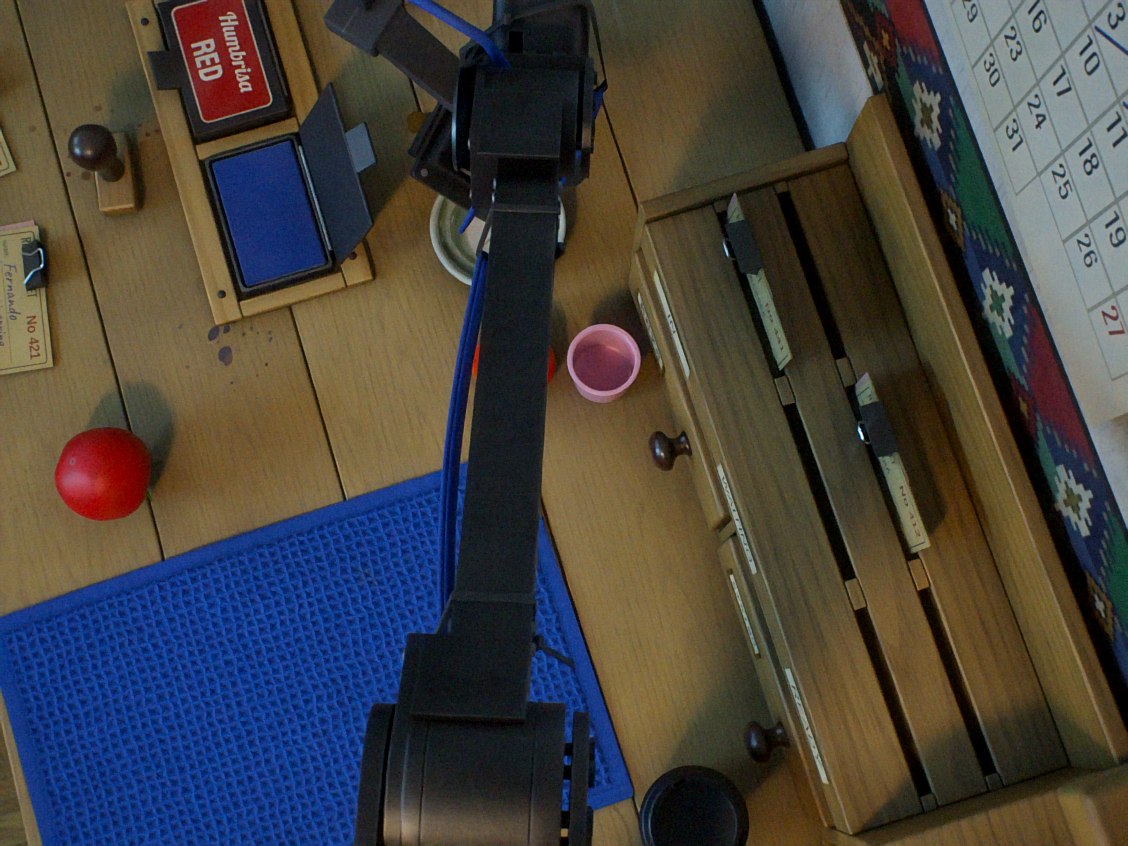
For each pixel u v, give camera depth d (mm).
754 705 1003
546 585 1015
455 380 721
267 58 1071
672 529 1025
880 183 890
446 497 676
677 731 1000
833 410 908
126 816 985
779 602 886
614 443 1037
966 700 887
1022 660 880
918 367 914
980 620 884
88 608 1011
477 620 589
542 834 526
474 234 1057
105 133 1004
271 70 1069
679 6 1099
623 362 1046
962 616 885
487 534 616
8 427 1037
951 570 890
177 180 1064
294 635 1007
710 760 996
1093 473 766
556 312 1055
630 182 1075
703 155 1077
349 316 1054
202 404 1041
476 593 596
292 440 1036
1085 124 641
